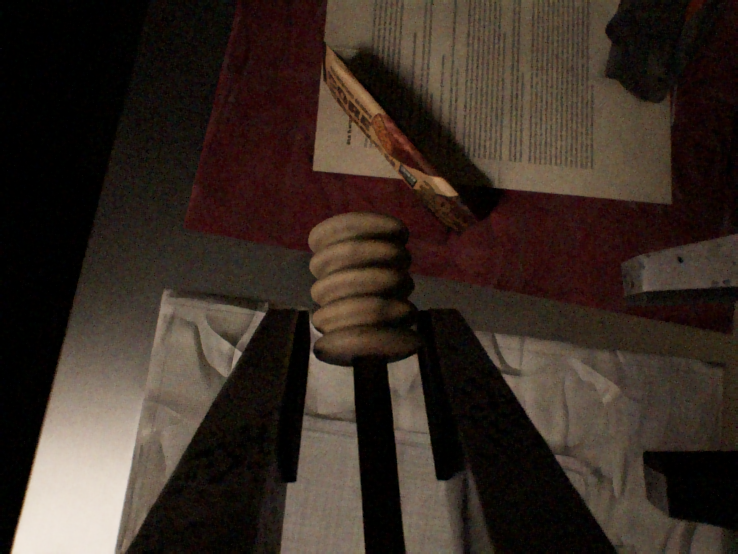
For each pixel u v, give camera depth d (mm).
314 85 443
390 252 90
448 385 77
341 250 88
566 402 425
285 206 425
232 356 405
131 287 407
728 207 462
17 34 1298
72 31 1312
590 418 425
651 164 462
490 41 464
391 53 453
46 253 834
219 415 70
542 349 428
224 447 65
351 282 87
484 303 432
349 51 450
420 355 94
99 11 1328
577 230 447
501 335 427
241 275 416
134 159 421
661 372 435
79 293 403
